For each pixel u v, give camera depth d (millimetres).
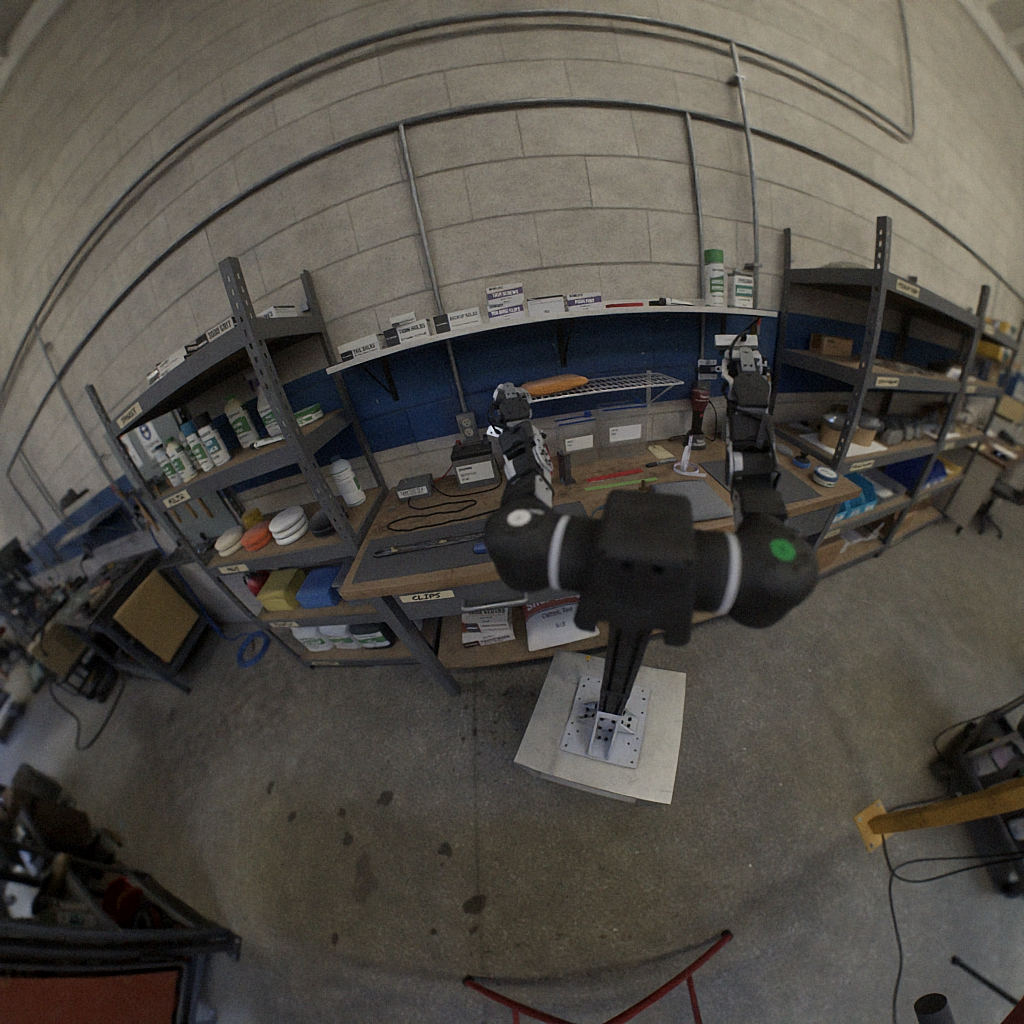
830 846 406
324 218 635
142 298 571
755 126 427
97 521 907
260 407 855
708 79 347
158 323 659
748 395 396
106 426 518
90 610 746
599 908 508
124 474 996
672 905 461
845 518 1075
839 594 1237
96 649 1054
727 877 481
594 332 972
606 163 609
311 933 378
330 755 1055
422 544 871
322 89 334
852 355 899
